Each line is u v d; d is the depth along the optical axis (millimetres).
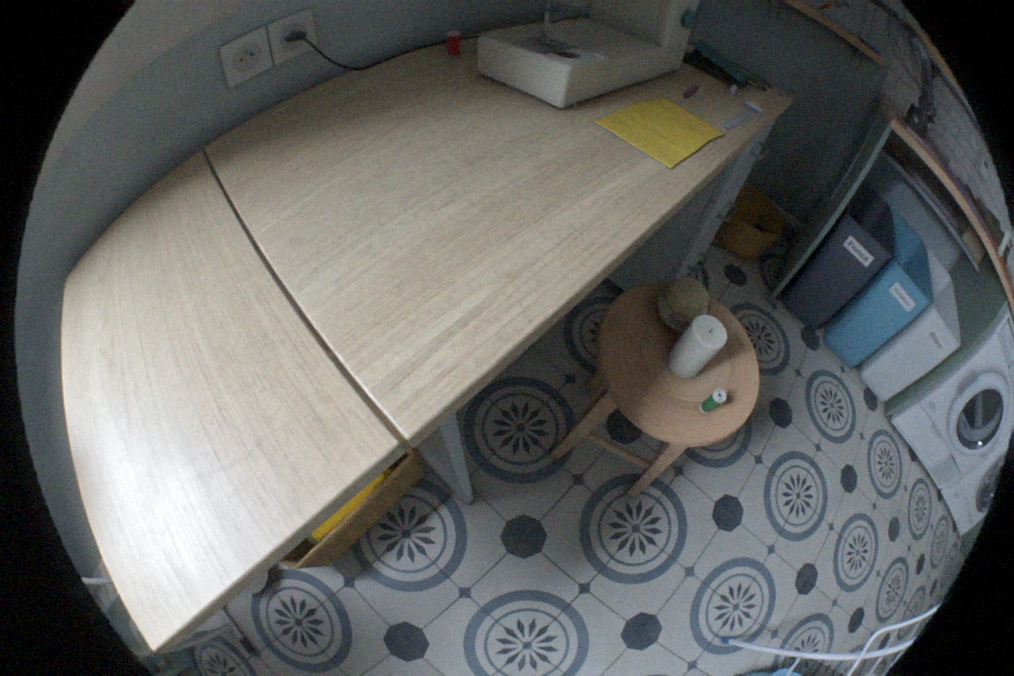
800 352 1235
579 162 436
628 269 1160
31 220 144
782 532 890
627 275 1179
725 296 1339
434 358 290
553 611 785
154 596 150
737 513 927
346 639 689
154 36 226
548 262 348
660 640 739
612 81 531
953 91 406
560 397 1090
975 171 548
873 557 798
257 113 504
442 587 799
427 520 886
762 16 1044
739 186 1013
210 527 200
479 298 322
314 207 370
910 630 485
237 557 194
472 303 319
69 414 205
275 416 254
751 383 617
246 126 473
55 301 292
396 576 801
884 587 714
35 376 250
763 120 611
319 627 694
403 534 860
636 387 600
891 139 937
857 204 1204
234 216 361
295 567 618
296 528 214
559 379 1119
